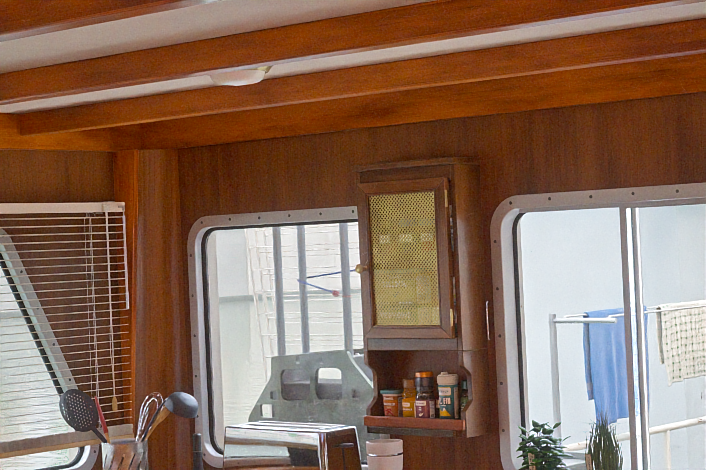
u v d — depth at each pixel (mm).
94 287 4591
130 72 3230
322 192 4347
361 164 4257
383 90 3627
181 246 4704
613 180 3764
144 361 4724
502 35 3241
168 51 3158
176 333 4718
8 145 4429
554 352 7089
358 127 4234
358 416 4576
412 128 4144
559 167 3859
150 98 4116
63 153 4591
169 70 3157
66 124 4331
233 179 4563
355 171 4126
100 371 4659
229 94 3933
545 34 3255
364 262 4102
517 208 3936
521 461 3986
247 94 3894
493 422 4000
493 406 3999
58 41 3039
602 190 3779
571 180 3838
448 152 4071
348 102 4255
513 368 3984
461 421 3921
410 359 4159
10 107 4274
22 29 2454
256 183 4505
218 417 4735
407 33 2773
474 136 4018
